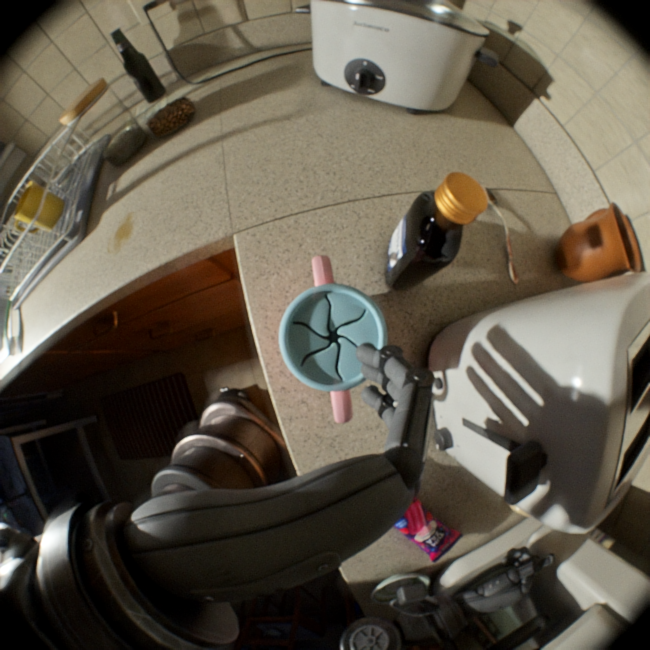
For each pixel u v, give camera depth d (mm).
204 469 499
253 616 635
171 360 1140
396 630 90
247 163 252
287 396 232
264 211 246
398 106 261
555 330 79
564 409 65
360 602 206
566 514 50
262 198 247
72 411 1109
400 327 236
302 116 258
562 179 223
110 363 850
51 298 242
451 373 172
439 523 198
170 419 1107
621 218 116
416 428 65
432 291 239
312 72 270
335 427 230
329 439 229
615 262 130
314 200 246
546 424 75
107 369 969
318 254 242
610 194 140
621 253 111
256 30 216
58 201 204
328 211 245
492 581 104
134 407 1109
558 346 74
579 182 189
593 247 155
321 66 221
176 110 226
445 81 179
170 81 271
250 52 278
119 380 1131
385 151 252
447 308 237
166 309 488
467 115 263
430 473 225
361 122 257
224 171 251
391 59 163
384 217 245
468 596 103
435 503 221
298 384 233
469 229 244
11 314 240
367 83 211
